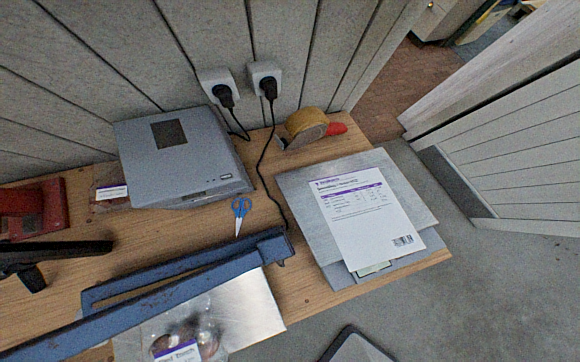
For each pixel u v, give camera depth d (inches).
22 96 10.12
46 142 14.04
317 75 15.69
